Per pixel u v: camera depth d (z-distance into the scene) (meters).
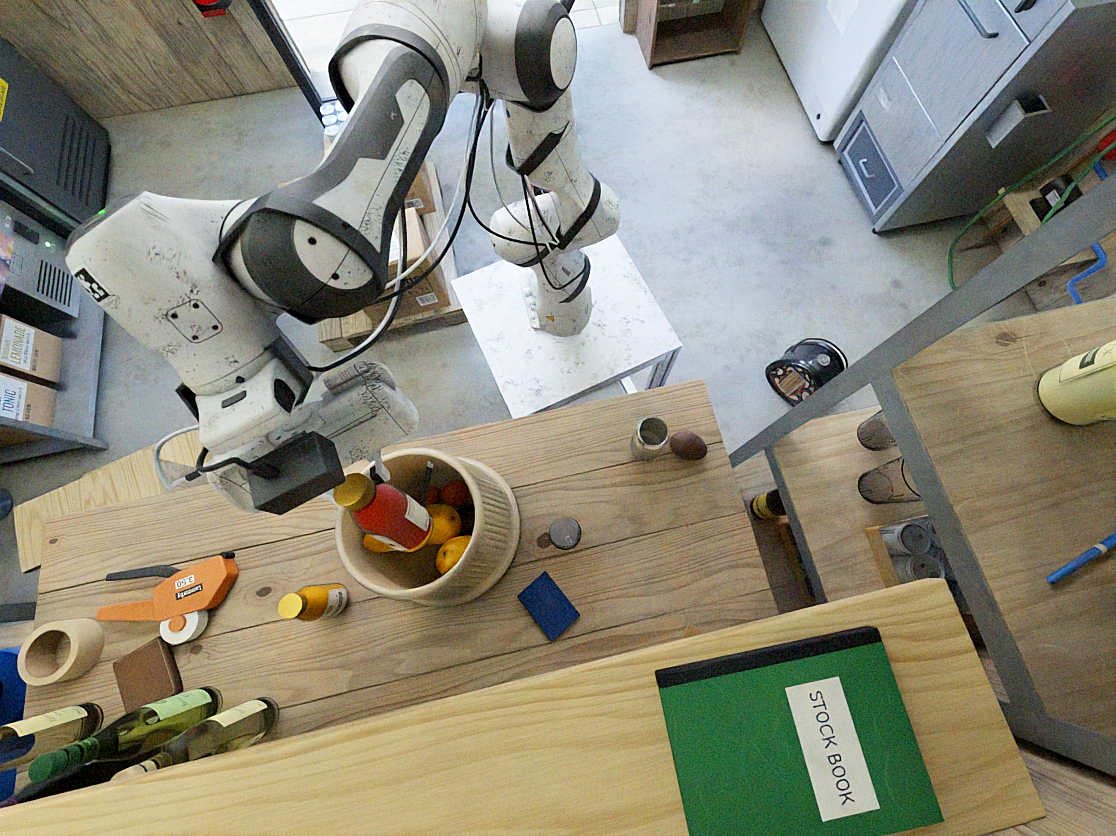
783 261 2.110
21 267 1.760
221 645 0.864
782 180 2.245
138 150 2.322
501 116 2.376
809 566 0.880
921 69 1.691
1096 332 0.582
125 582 0.898
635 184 2.243
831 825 0.383
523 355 1.172
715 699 0.410
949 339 0.581
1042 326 0.585
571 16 2.592
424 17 0.435
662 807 0.401
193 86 2.338
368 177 0.371
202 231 0.372
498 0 0.525
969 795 0.402
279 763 0.412
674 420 0.990
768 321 2.020
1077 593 0.492
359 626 0.873
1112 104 1.634
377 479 0.526
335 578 0.898
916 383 0.563
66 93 2.248
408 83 0.398
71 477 1.832
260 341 0.398
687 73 2.458
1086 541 0.508
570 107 0.696
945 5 1.557
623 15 2.473
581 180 0.792
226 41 2.194
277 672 0.850
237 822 0.399
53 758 0.587
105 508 0.941
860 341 1.989
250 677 0.848
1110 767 0.407
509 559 0.863
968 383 0.563
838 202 2.205
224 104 2.410
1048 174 1.871
